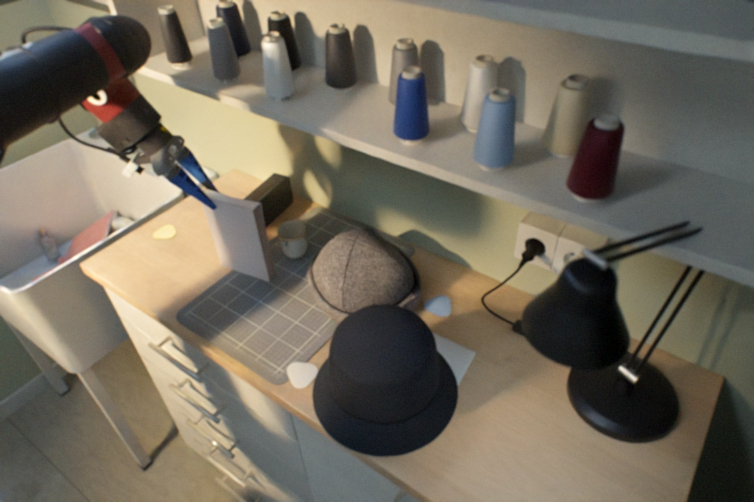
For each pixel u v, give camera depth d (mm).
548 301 600
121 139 965
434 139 852
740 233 654
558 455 840
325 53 958
